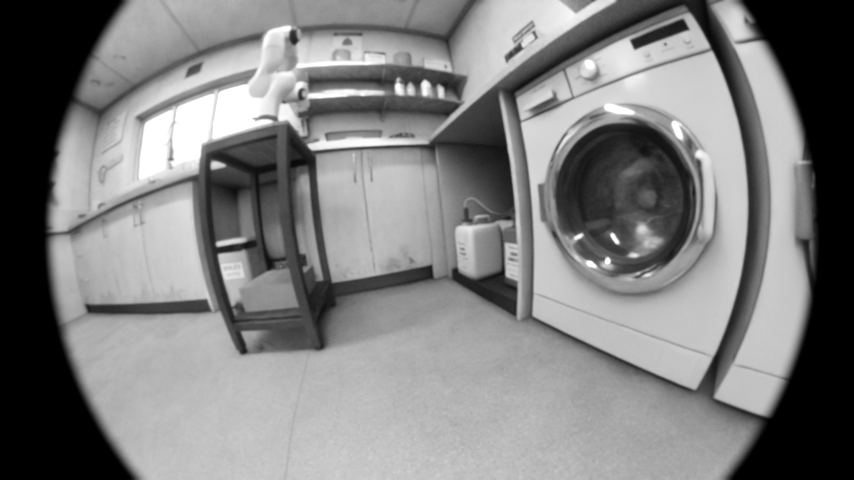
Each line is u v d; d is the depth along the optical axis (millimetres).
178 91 727
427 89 1544
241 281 889
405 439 279
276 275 720
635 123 245
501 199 1371
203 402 218
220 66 911
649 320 276
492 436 266
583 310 464
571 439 204
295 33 560
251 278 924
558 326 554
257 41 1024
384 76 1511
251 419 245
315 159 898
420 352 585
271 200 1340
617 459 118
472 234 1038
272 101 600
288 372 452
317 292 783
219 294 453
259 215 821
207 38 638
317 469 181
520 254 657
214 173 753
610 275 355
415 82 1682
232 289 863
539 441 227
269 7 753
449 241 1241
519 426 275
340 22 1274
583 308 464
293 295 618
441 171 1190
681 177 190
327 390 407
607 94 302
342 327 756
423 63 1486
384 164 1125
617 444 145
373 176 1108
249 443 180
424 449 254
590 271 405
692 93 122
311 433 264
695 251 170
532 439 236
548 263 587
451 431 294
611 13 167
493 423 298
